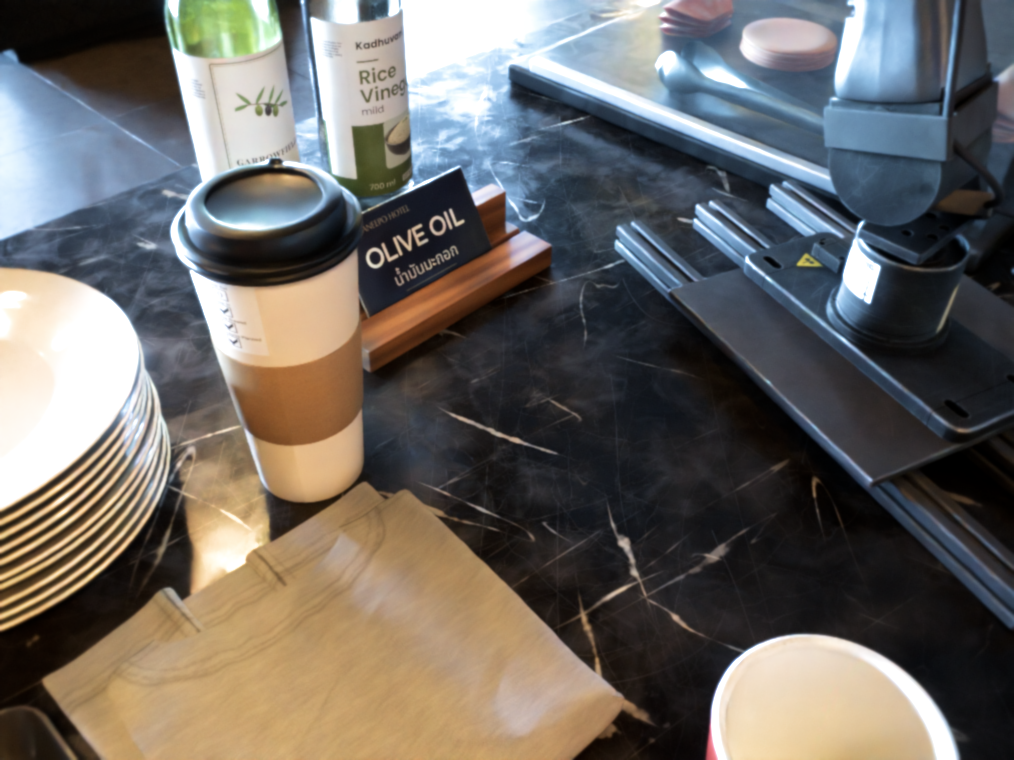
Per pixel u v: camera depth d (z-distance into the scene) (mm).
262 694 410
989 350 552
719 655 439
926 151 473
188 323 622
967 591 468
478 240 656
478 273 639
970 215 537
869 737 351
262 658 426
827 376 548
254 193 423
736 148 762
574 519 500
